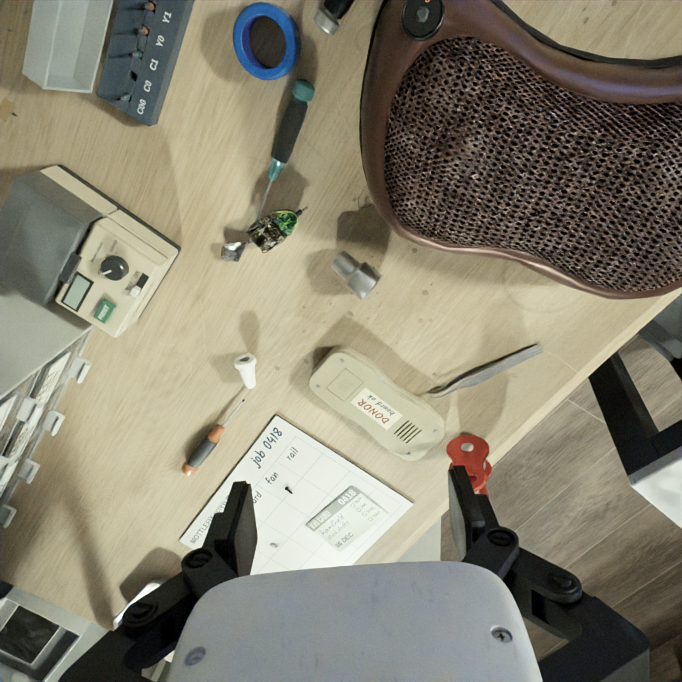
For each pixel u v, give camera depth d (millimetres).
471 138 397
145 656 197
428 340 579
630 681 176
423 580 183
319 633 165
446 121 399
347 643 161
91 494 754
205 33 485
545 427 1661
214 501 725
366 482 673
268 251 562
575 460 1695
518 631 166
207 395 656
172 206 557
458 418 616
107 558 805
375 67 412
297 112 484
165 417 680
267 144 516
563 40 448
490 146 400
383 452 653
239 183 536
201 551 218
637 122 387
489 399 599
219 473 707
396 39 397
